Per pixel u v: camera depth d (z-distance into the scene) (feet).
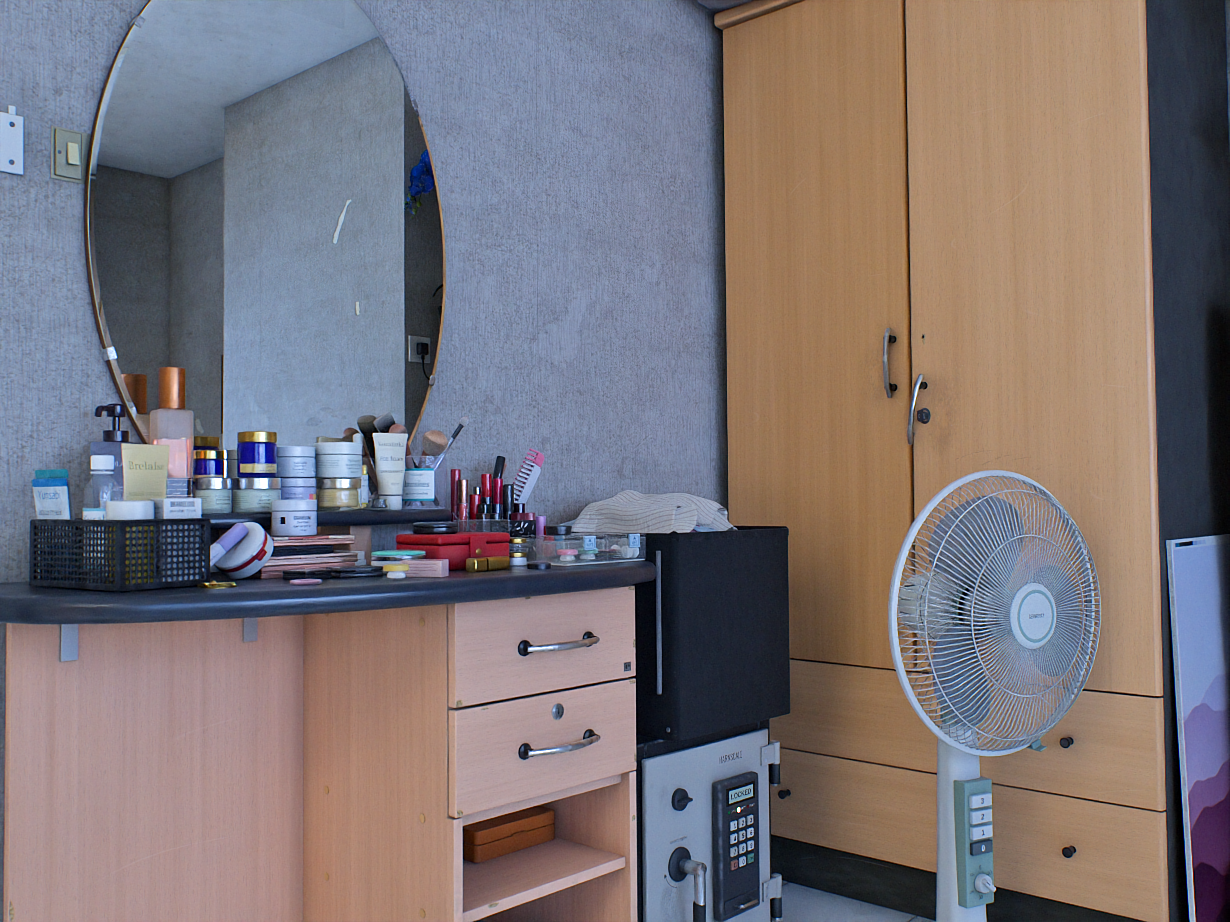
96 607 4.086
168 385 5.180
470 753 5.051
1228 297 7.596
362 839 5.429
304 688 5.789
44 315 5.084
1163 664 6.449
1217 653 6.994
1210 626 6.928
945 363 7.305
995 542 5.851
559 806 6.145
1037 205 6.923
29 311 5.038
